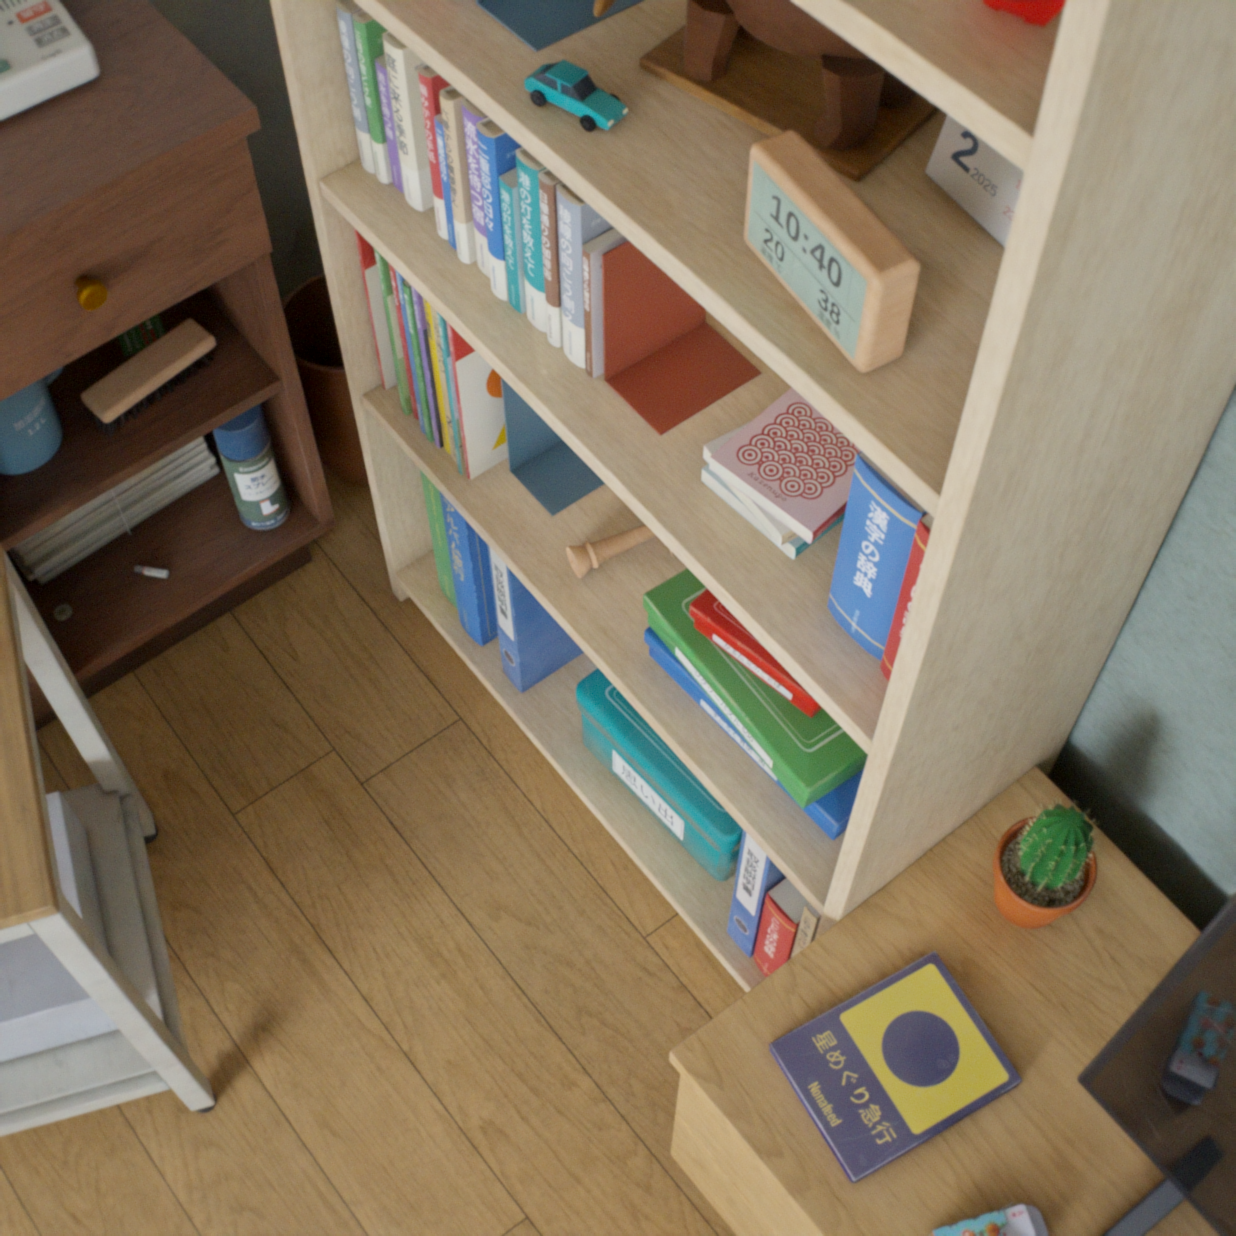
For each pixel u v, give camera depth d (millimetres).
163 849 1941
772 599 1238
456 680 2060
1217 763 1338
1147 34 640
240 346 1844
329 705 2044
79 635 1966
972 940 1400
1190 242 831
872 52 746
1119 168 712
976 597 1014
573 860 1924
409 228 1462
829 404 962
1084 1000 1366
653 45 1139
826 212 924
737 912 1724
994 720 1268
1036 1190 1280
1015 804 1469
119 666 2049
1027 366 805
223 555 2025
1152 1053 1127
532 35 1145
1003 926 1406
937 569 954
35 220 1400
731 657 1474
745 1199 1457
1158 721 1381
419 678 2063
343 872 1921
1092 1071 1230
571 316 1321
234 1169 1731
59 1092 1627
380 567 2155
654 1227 1691
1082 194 707
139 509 2028
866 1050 1336
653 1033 1808
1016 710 1292
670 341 1377
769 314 995
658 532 1289
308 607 2124
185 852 1938
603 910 1890
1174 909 1409
